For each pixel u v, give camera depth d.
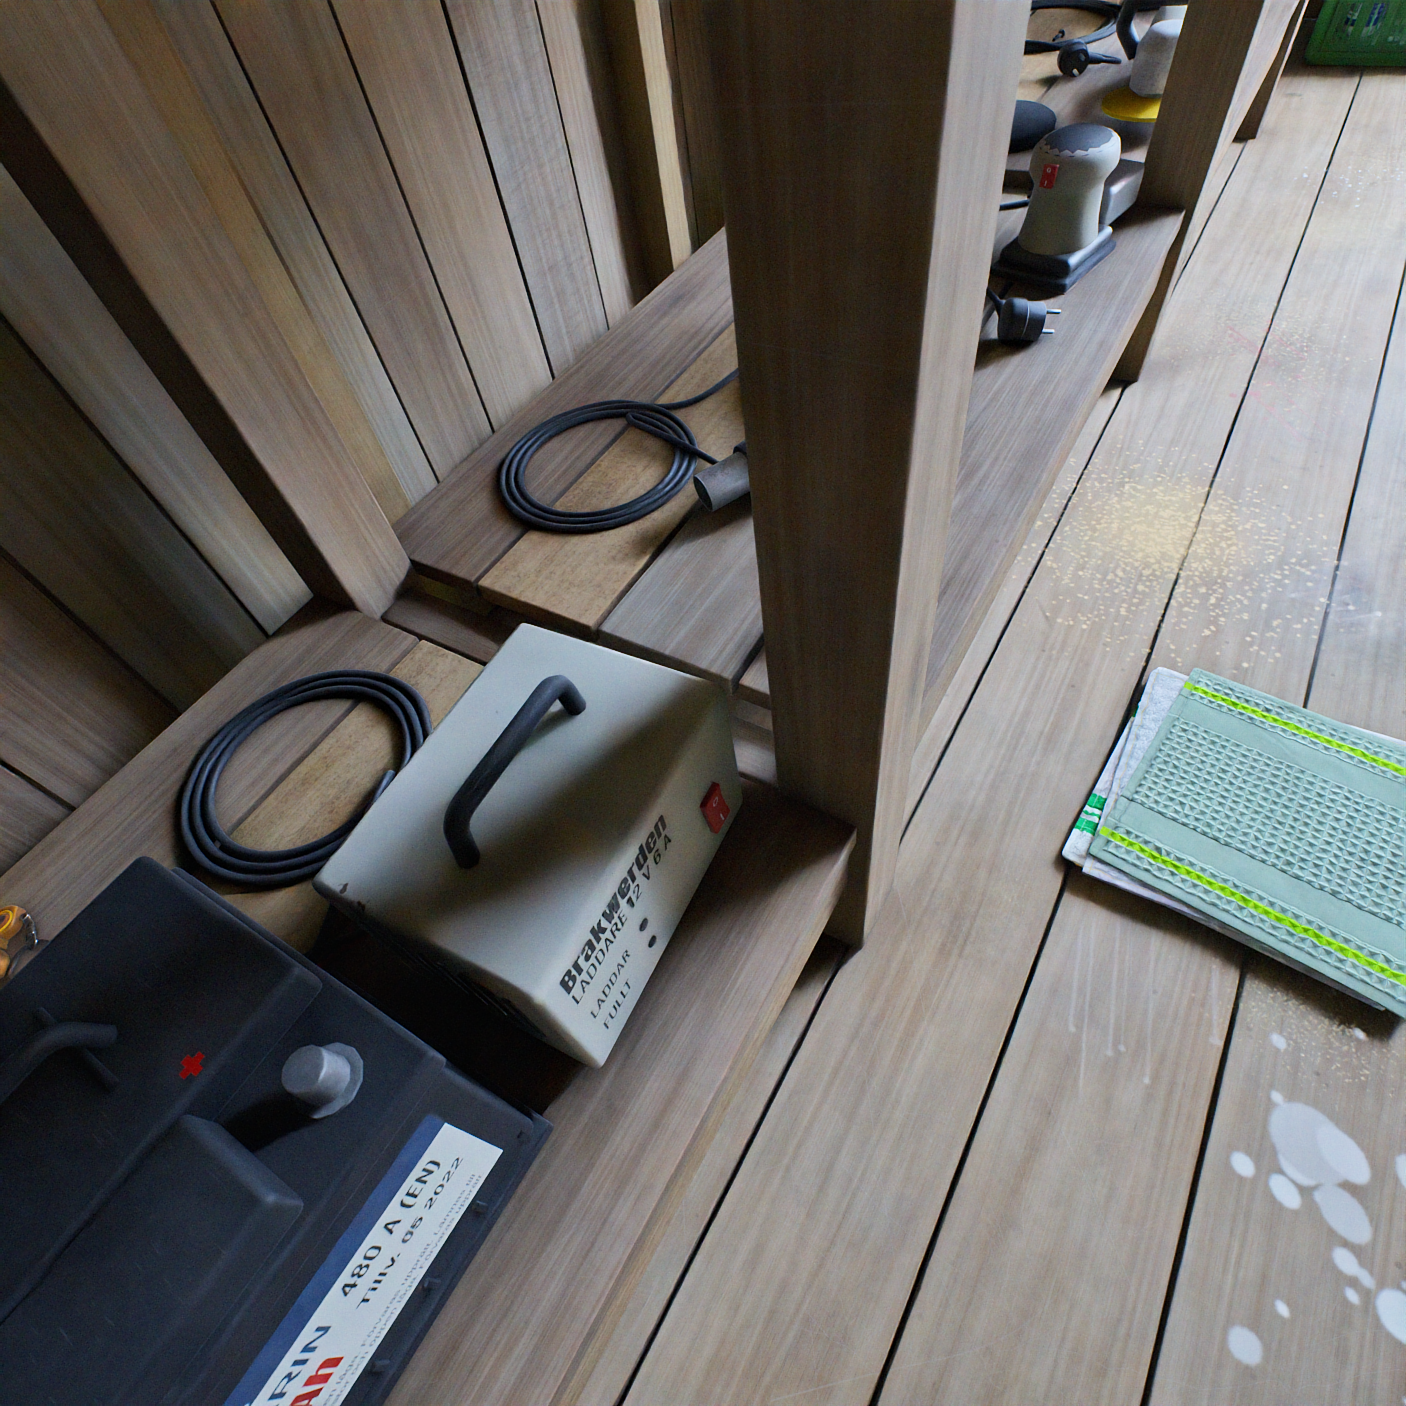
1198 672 0.797
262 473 0.600
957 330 0.284
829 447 0.304
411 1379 0.378
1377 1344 0.501
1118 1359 0.513
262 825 0.584
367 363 0.794
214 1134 0.280
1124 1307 0.528
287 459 0.607
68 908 0.564
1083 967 0.660
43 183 0.458
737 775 0.499
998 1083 0.617
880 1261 0.560
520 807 0.402
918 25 0.195
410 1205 0.337
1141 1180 0.568
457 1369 0.377
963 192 0.239
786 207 0.244
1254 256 1.262
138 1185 0.269
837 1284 0.556
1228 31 0.815
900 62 0.202
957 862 0.729
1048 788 0.761
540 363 1.000
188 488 0.693
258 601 0.786
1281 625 0.836
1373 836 0.674
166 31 0.532
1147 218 0.937
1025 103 1.125
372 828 0.406
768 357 0.288
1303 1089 0.587
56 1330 0.247
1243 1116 0.582
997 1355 0.522
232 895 0.552
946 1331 0.533
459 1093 0.340
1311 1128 0.573
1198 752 0.744
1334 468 0.962
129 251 0.477
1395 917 0.634
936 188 0.220
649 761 0.408
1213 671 0.814
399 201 0.765
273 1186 0.269
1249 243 1.287
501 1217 0.413
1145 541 0.930
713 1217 0.599
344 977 0.493
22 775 0.668
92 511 0.635
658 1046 0.453
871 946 0.694
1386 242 1.235
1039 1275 0.544
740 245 0.261
